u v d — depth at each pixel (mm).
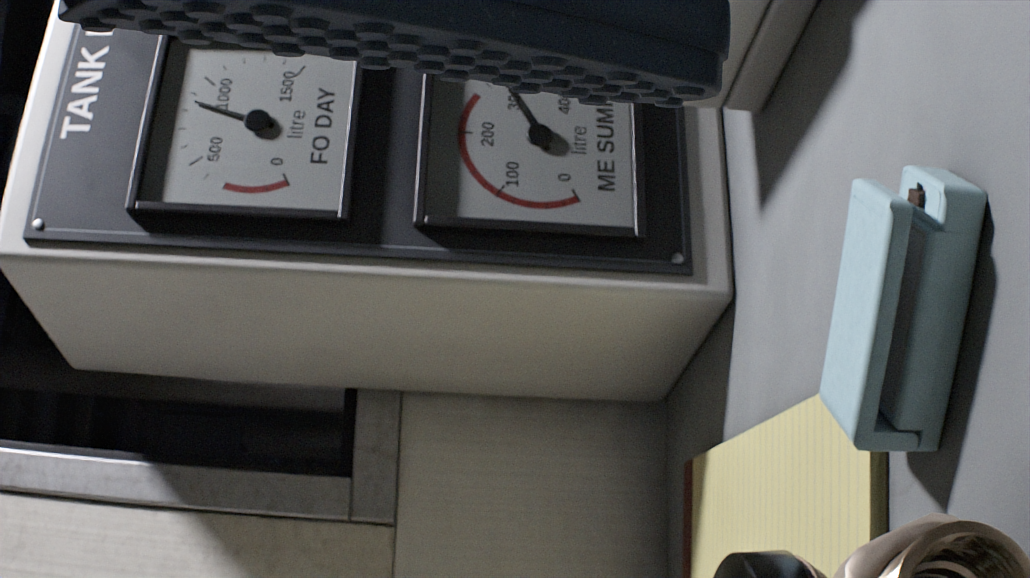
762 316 581
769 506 519
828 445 448
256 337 699
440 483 777
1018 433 307
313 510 755
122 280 622
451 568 755
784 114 557
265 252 614
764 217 586
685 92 103
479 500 775
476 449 789
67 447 771
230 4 76
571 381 761
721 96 581
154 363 751
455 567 755
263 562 743
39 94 641
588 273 628
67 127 631
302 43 88
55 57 652
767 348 568
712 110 677
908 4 401
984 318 335
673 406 776
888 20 421
